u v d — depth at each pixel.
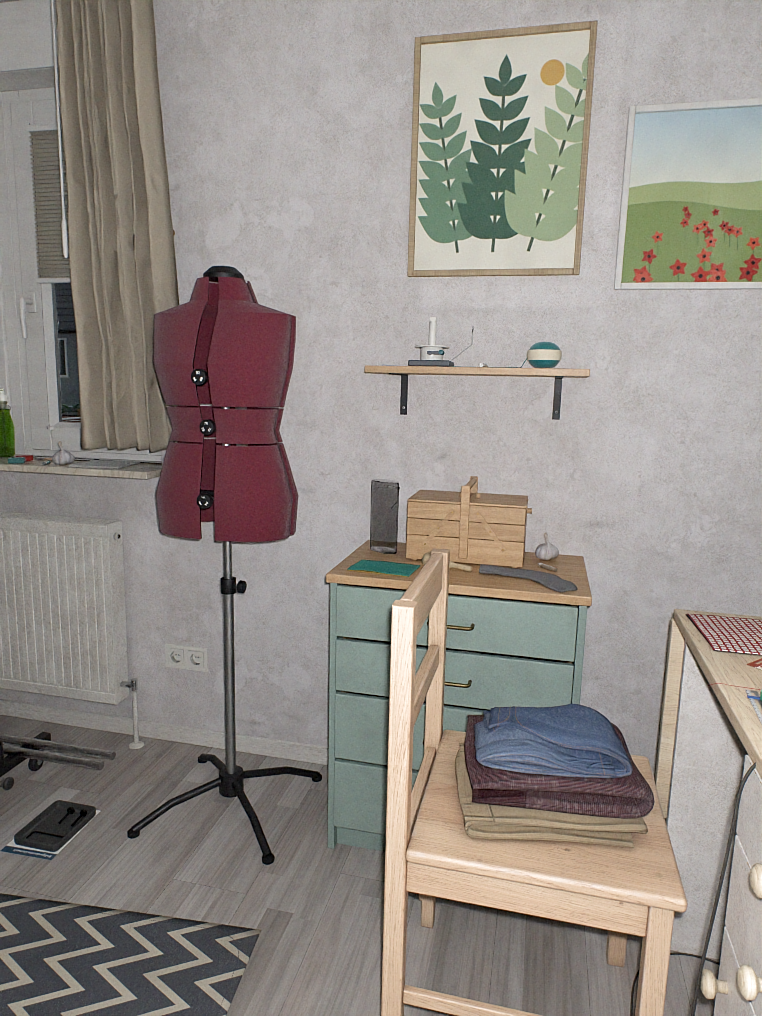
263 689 2.208
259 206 1.960
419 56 1.779
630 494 1.848
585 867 1.067
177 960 1.430
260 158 1.937
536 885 1.051
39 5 2.044
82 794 2.001
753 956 0.821
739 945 0.874
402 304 1.909
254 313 1.646
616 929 1.050
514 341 1.855
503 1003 1.351
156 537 2.211
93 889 1.629
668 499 1.827
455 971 1.423
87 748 2.021
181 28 1.931
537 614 1.548
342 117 1.867
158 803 1.967
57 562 2.194
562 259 1.786
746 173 1.659
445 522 1.757
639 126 1.696
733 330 1.727
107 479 2.219
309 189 1.919
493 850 1.101
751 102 1.624
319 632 2.129
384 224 1.886
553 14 1.708
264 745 2.226
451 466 1.950
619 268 1.749
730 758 1.394
